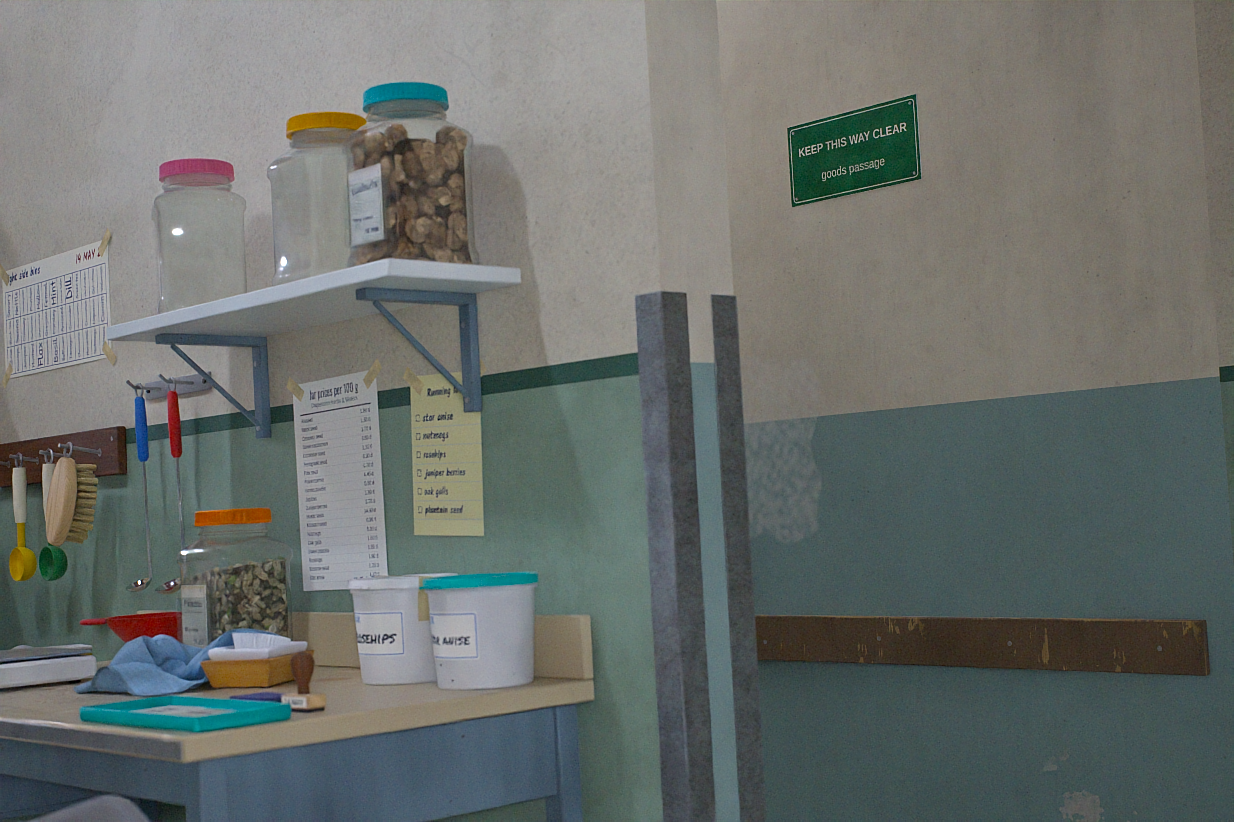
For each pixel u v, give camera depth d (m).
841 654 3.369
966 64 3.173
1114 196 2.952
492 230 2.192
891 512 3.301
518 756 1.987
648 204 1.984
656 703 1.977
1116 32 2.948
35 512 3.161
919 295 3.251
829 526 3.413
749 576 2.029
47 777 1.968
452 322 2.253
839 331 3.393
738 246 3.590
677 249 1.994
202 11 2.718
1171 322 2.875
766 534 3.535
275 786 1.772
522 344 2.149
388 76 2.355
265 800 1.763
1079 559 3.003
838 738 3.398
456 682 1.997
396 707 1.856
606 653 2.038
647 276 1.985
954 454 3.194
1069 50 3.015
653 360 1.974
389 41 2.353
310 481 2.496
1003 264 3.115
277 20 2.559
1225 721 2.808
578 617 2.043
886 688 3.311
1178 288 2.865
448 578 2.091
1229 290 2.800
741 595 2.018
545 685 2.000
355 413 2.413
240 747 1.725
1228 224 2.801
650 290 1.982
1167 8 2.879
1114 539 2.953
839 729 3.396
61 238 3.081
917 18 3.253
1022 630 3.067
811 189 3.441
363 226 2.110
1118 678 2.949
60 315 3.081
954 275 3.193
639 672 1.997
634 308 2.001
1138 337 2.919
